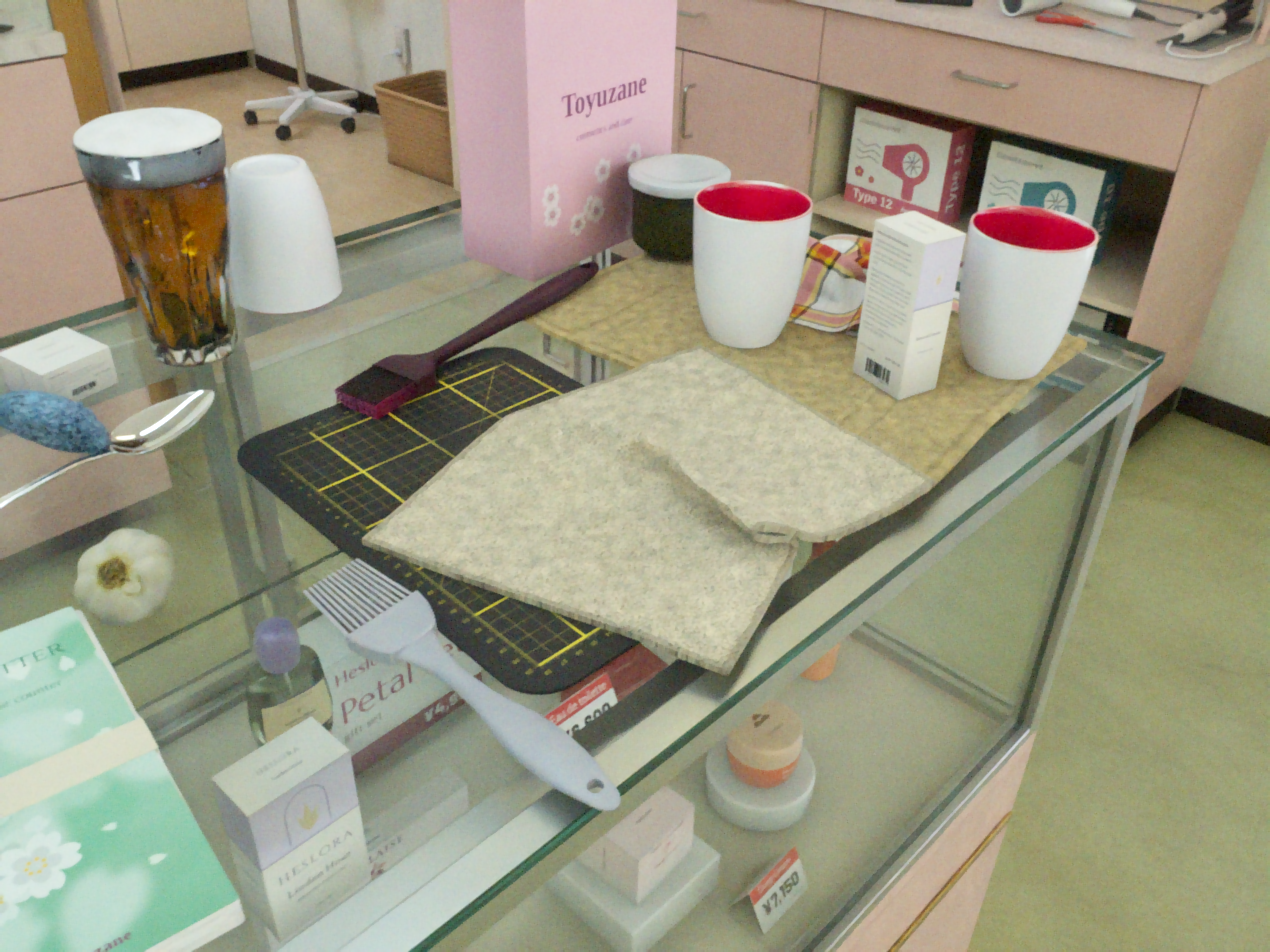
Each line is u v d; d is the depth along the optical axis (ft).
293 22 13.286
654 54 3.043
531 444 2.268
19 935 1.328
